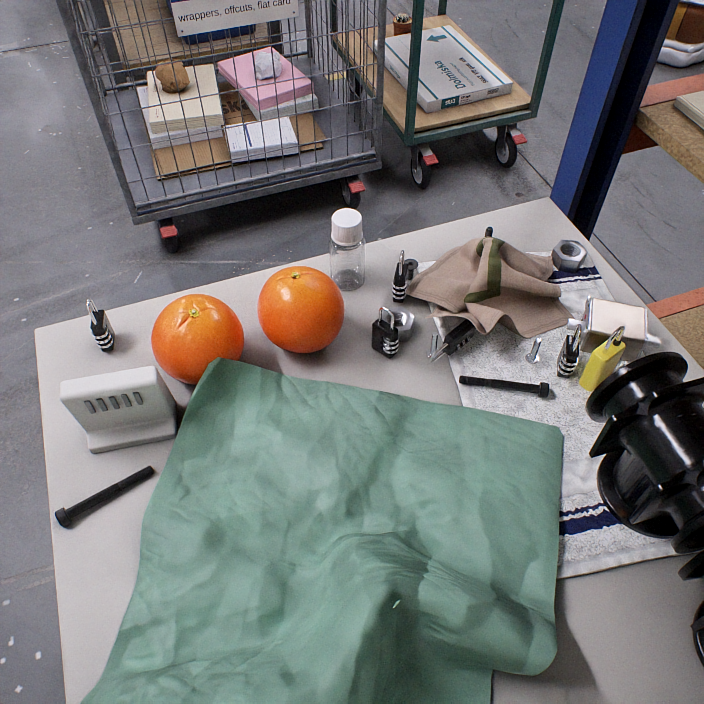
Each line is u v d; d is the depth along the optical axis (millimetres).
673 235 2071
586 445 528
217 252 2023
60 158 2336
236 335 539
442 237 694
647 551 472
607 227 2096
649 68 647
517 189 2221
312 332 547
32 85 2655
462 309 614
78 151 2363
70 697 416
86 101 2577
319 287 547
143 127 2106
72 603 453
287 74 2138
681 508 420
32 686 1251
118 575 465
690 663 428
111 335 594
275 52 2113
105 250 2029
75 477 515
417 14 1733
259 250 2028
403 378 576
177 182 1922
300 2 3138
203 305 528
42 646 1296
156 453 528
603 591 458
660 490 413
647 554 470
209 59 2416
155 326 533
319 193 2208
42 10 3087
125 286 1930
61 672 1266
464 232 699
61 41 2892
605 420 502
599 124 680
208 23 1518
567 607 451
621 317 576
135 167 1969
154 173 1950
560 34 2930
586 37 2912
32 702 1233
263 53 2104
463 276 647
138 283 1938
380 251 680
